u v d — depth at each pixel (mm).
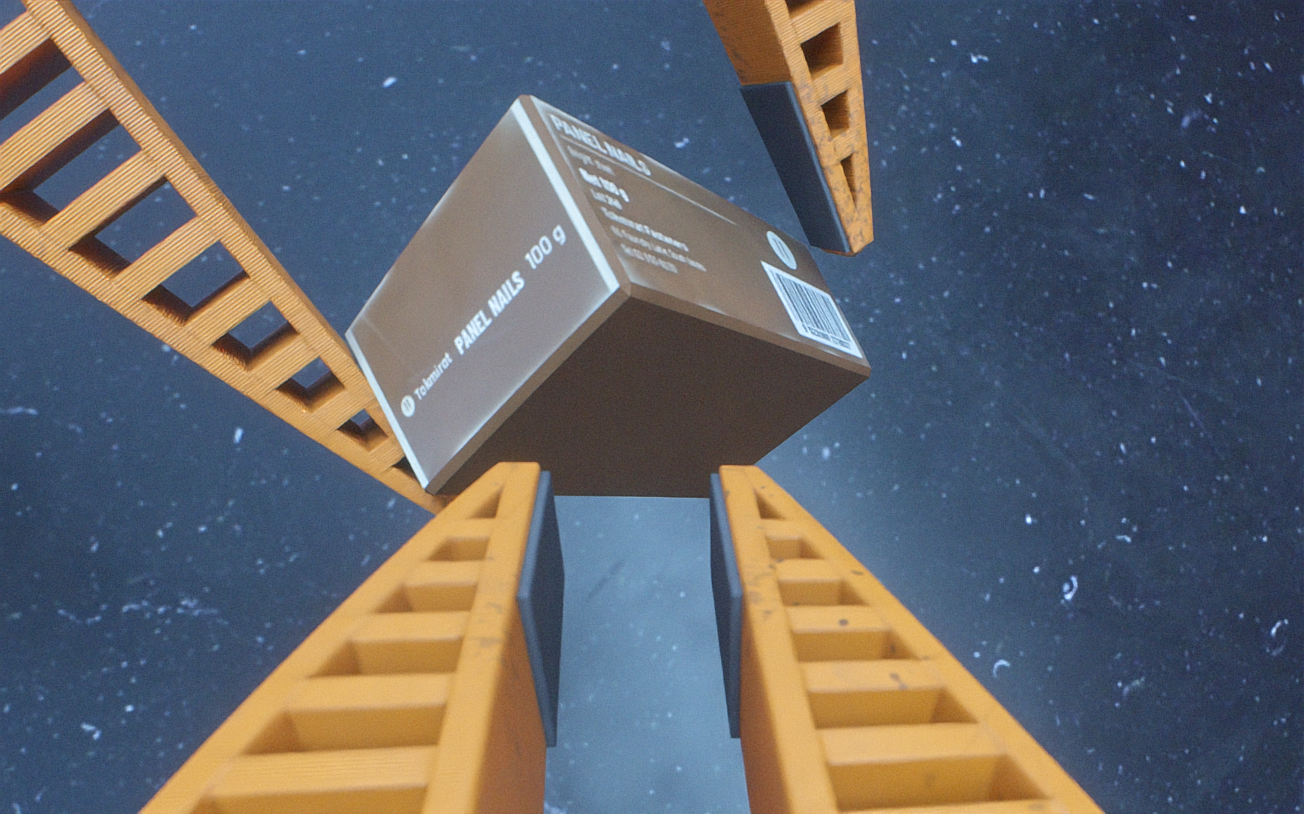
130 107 81
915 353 489
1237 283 548
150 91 385
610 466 134
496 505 82
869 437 481
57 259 85
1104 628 517
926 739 61
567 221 93
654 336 104
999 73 507
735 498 86
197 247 93
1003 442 502
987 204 503
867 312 482
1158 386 530
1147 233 531
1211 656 536
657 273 99
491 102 430
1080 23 523
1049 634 507
